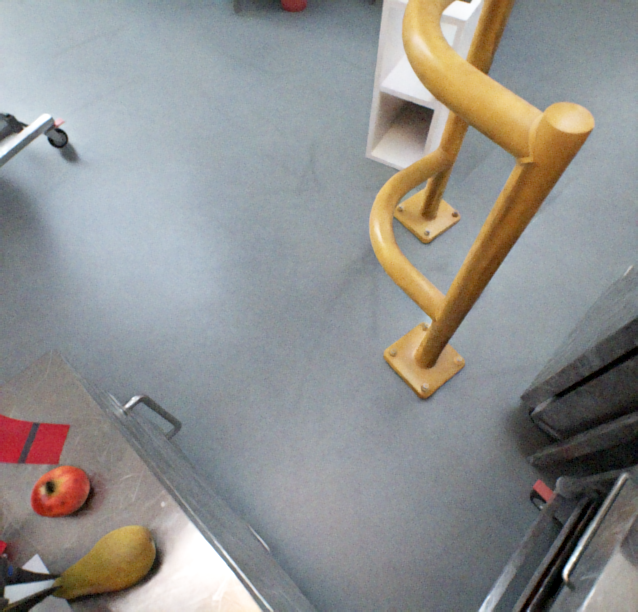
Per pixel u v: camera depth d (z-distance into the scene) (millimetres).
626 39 2583
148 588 560
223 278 1807
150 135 2217
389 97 1965
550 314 1719
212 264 1840
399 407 1547
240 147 2171
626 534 587
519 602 1047
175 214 1970
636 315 858
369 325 1700
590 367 1036
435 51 810
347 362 1628
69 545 584
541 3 2772
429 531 1363
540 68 2456
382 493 1415
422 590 1290
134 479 623
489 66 1293
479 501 1402
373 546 1344
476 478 1435
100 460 635
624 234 1902
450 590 1289
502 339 1669
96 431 655
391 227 1441
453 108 808
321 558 1330
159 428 1162
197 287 1787
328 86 2392
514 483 1427
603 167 2092
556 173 734
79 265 1842
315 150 2158
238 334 1686
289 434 1505
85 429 656
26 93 2382
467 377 1598
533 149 717
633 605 549
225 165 2113
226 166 2110
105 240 1904
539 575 1073
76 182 2067
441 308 1250
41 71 2473
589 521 1062
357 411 1541
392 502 1402
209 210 1980
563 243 1881
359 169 2095
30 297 1770
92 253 1871
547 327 1692
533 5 2761
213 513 853
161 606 551
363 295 1764
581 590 574
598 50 2533
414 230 1883
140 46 2580
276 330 1693
